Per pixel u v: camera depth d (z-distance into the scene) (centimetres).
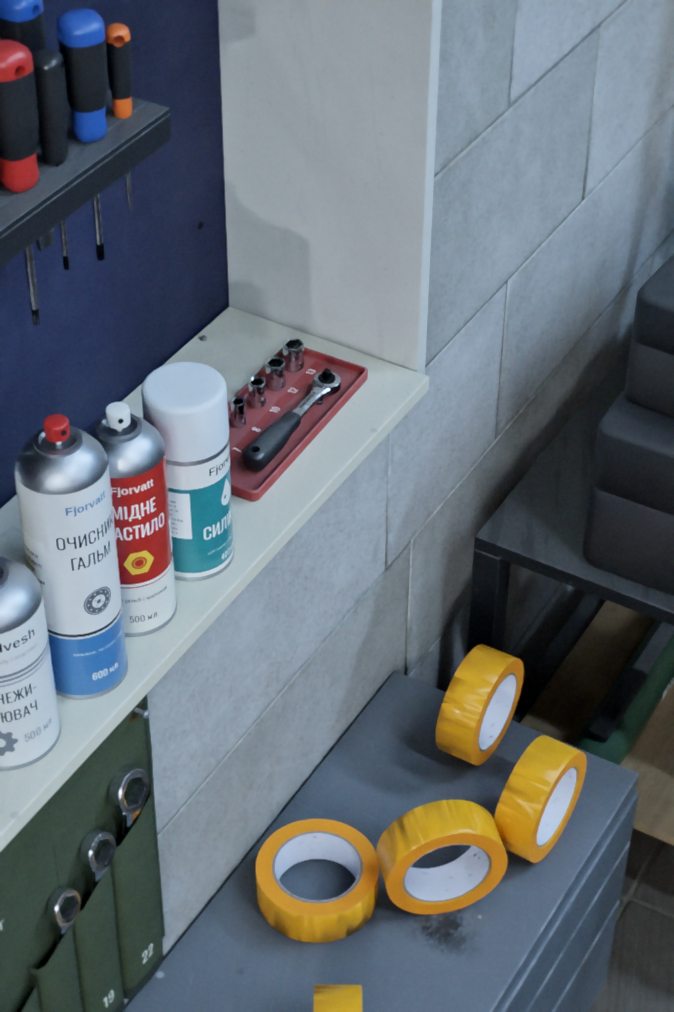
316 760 178.9
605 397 202.1
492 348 182.7
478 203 166.4
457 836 158.5
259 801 169.6
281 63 154.2
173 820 154.2
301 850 168.4
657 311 165.4
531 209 178.9
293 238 164.8
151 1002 157.8
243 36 154.6
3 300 141.9
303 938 162.5
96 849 141.6
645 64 193.9
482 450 190.3
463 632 205.8
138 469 129.8
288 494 152.6
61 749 131.0
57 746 131.2
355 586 171.9
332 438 158.3
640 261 216.9
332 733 180.2
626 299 217.0
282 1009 157.4
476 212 166.7
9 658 122.8
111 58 123.7
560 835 172.1
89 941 143.2
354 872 167.7
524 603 223.1
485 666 173.6
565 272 194.3
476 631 192.4
